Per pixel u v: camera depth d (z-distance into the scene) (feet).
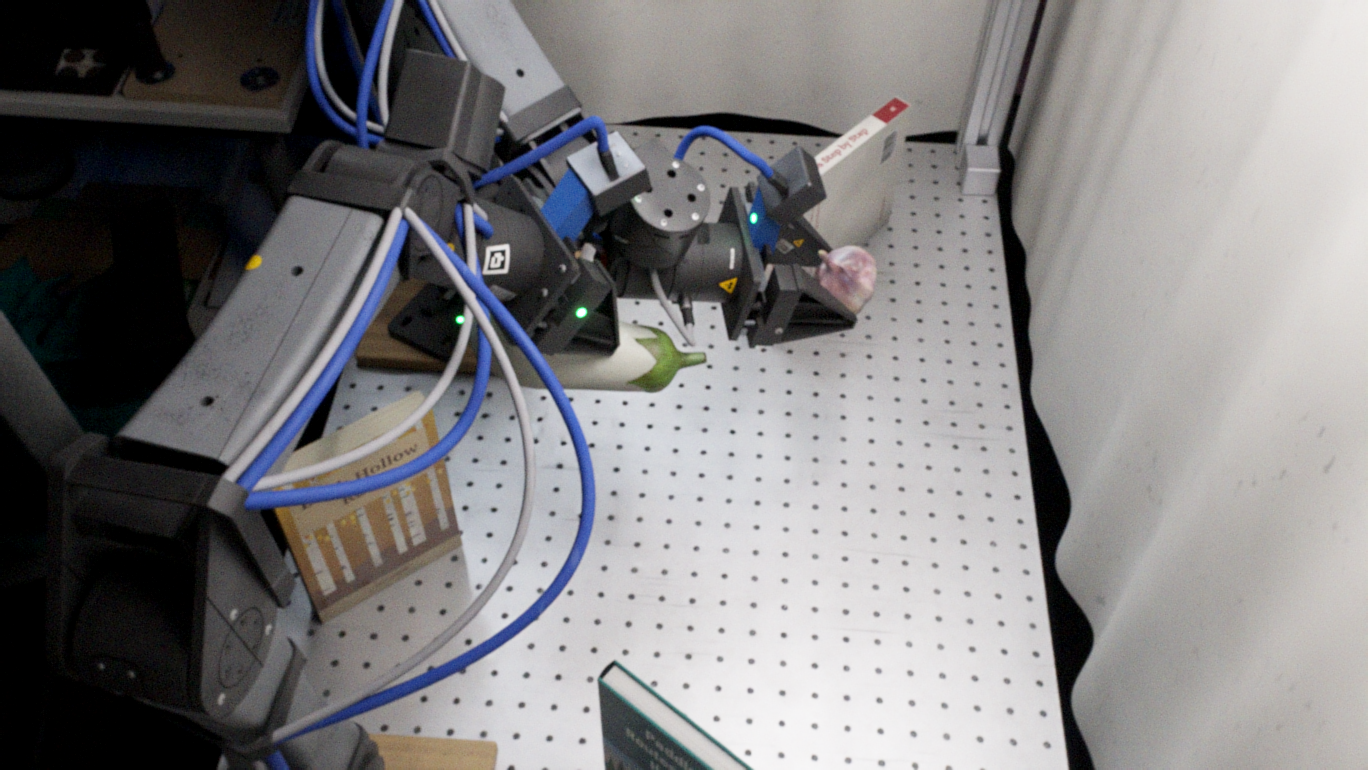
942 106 4.680
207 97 5.303
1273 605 2.301
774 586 3.558
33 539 4.885
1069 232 3.791
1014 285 6.273
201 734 2.185
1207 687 2.571
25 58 5.474
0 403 3.868
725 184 4.570
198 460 1.955
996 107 4.421
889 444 3.869
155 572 1.973
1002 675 3.408
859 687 3.377
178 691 1.924
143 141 7.459
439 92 2.538
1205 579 2.543
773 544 3.642
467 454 3.815
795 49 4.544
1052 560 5.128
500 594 3.526
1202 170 2.828
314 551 3.227
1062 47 3.935
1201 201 2.847
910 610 3.521
